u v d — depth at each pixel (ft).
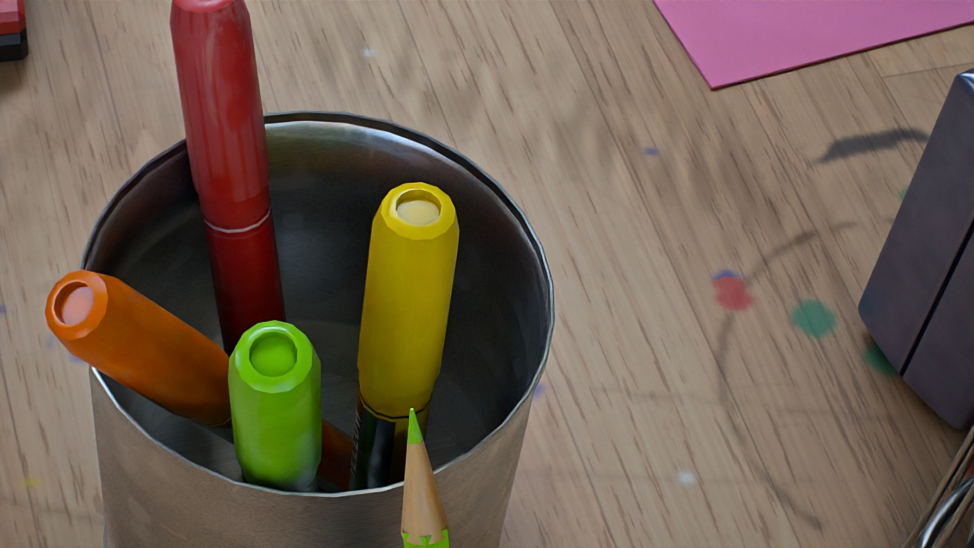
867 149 1.828
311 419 1.092
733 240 1.740
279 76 1.800
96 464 1.522
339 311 1.516
